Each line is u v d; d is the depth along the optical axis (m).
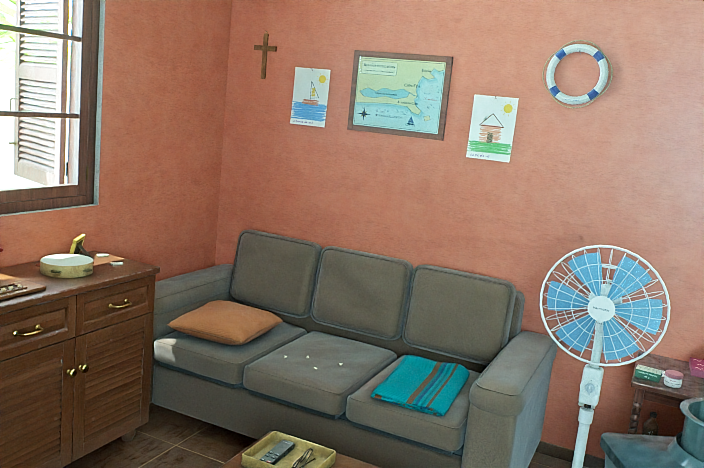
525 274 3.290
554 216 3.200
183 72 3.543
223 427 3.131
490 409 2.537
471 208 3.365
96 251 3.206
